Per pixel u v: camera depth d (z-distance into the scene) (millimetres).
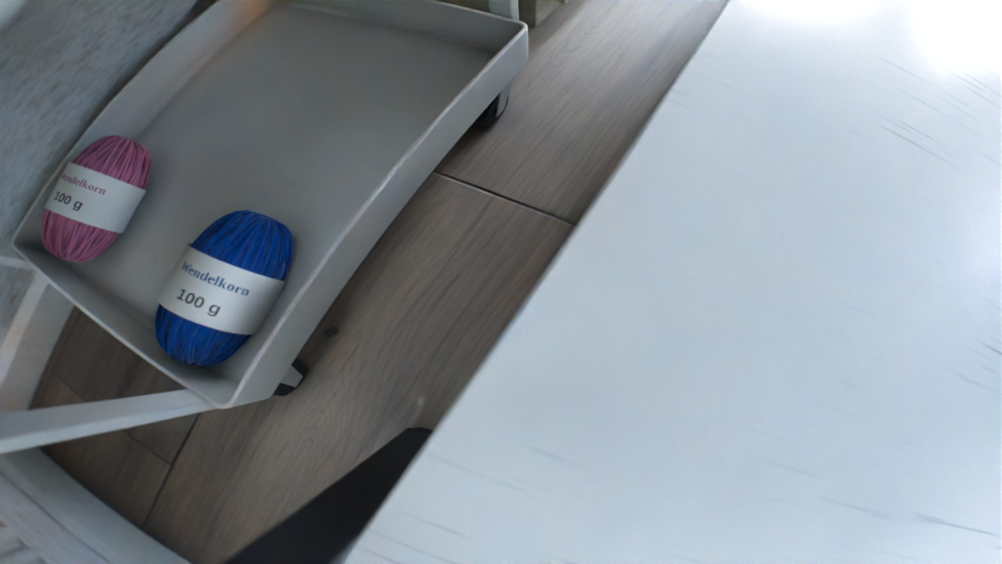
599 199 227
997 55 258
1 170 293
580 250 221
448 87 389
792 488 191
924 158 233
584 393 205
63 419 159
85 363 428
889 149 234
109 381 423
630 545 186
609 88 499
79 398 417
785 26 257
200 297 269
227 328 281
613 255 220
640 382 206
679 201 226
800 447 196
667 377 206
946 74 250
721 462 196
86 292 322
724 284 216
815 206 225
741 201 226
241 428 413
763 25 256
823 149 234
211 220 363
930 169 231
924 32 260
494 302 444
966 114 242
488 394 206
